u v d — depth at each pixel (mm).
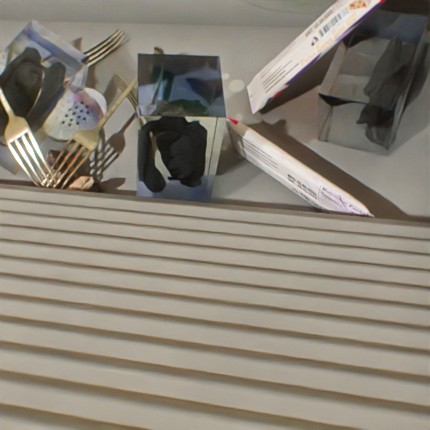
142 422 242
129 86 565
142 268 352
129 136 571
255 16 608
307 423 243
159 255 367
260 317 303
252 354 283
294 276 336
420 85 551
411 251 368
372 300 322
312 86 569
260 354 283
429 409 250
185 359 275
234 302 321
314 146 535
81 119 589
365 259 358
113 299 320
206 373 271
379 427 239
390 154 519
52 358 274
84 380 266
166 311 312
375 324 295
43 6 652
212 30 625
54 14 658
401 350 284
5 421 240
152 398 257
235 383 265
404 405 252
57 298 325
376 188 504
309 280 333
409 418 239
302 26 607
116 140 571
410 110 539
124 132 574
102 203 432
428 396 252
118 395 259
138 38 635
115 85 606
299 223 401
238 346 286
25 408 252
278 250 369
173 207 421
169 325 296
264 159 497
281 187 518
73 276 343
